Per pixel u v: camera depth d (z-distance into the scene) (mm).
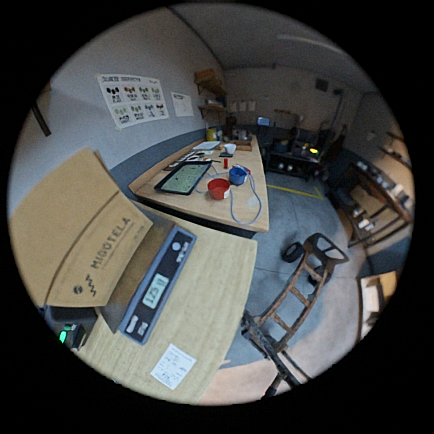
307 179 1529
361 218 509
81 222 64
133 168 418
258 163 509
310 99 710
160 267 150
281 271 692
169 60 233
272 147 1592
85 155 55
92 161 66
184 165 587
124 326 57
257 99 1203
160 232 192
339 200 850
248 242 197
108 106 172
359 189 602
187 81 468
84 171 59
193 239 202
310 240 585
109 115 198
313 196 1283
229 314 104
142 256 153
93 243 80
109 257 104
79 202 60
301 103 866
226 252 189
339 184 1097
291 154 1369
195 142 904
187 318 102
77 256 53
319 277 382
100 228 93
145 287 119
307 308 274
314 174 1573
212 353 52
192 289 142
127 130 309
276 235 972
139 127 360
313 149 1144
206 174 467
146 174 498
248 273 152
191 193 374
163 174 548
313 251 562
